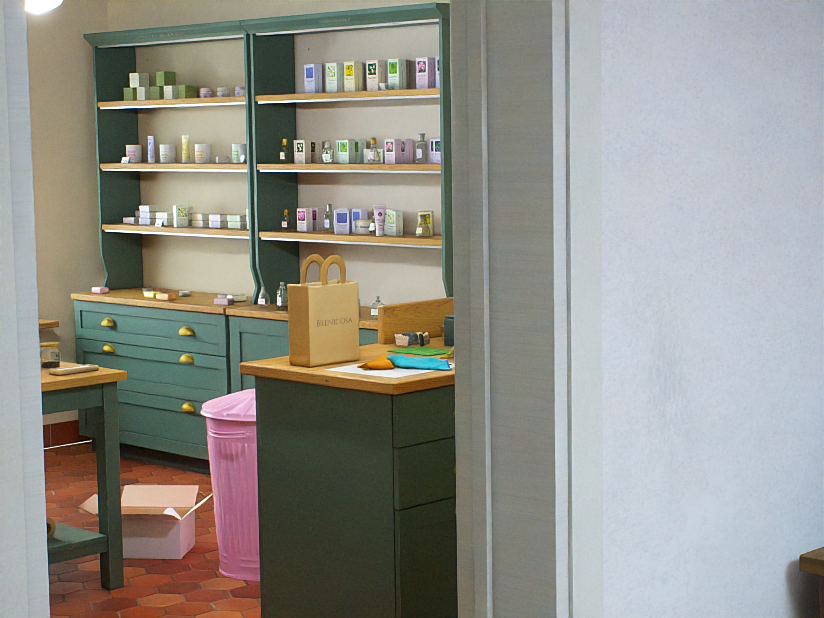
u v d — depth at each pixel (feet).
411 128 23.985
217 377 25.415
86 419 27.941
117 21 28.740
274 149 25.412
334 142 25.131
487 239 8.366
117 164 27.626
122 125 28.258
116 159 28.213
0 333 5.894
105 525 19.502
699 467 9.086
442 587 15.768
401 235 23.743
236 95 25.843
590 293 8.277
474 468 8.523
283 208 25.615
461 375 8.584
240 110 26.581
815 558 9.614
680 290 8.857
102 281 29.194
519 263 8.244
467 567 8.673
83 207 28.817
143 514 20.590
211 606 18.809
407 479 15.297
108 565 19.529
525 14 8.081
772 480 9.622
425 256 24.012
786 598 9.810
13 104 5.897
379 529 15.429
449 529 15.788
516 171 8.206
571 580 8.325
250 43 25.015
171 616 18.444
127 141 28.351
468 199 8.444
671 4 8.640
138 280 28.694
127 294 27.456
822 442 9.993
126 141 28.337
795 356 9.717
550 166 8.054
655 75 8.580
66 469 26.728
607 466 8.497
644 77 8.515
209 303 25.761
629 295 8.540
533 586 8.365
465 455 8.613
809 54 9.619
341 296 16.331
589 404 8.327
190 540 21.389
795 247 9.643
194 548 21.467
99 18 28.814
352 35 24.662
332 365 16.234
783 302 9.588
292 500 16.253
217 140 27.045
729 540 9.341
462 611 8.725
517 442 8.356
